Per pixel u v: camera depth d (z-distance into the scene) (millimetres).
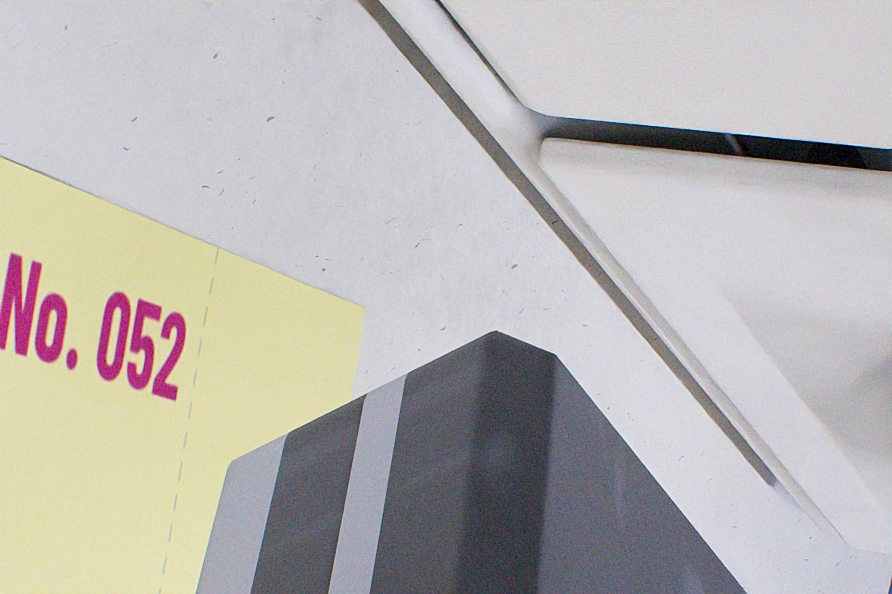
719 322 244
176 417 193
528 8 193
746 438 290
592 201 222
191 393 195
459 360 103
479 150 235
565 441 99
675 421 289
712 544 306
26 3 170
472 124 233
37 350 176
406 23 202
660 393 284
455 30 204
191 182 192
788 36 186
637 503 104
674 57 195
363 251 218
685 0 185
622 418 275
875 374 246
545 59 202
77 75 177
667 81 200
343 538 97
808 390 257
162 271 189
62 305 178
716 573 109
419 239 227
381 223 220
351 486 100
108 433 185
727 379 261
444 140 229
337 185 212
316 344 212
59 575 181
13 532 175
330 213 212
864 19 180
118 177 183
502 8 195
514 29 198
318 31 206
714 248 225
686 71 197
